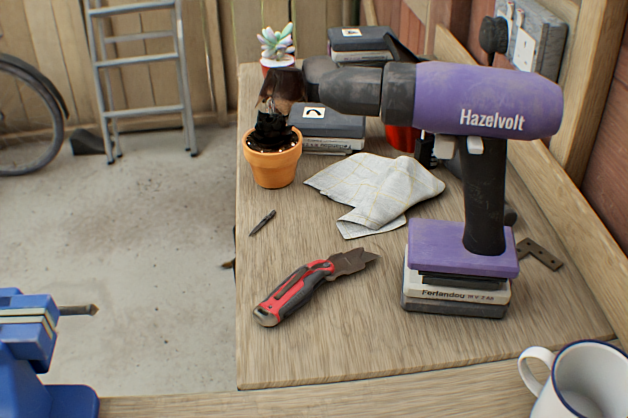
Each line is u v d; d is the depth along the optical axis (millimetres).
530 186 732
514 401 483
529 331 548
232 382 1532
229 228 2064
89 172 2379
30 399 419
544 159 683
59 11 2211
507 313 569
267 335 554
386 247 654
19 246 1990
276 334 555
